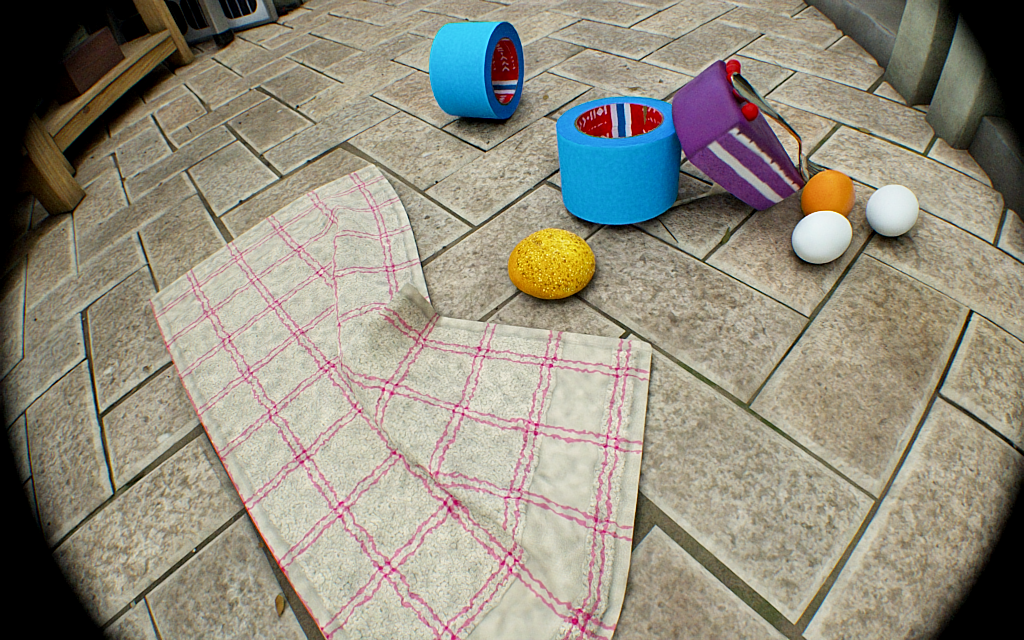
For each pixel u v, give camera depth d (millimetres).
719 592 243
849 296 351
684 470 289
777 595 236
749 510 267
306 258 469
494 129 588
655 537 267
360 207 508
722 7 767
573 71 665
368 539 283
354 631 249
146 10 946
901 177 430
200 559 292
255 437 342
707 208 438
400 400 324
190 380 388
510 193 499
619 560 255
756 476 279
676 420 310
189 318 440
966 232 374
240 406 362
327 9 1140
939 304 332
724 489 277
